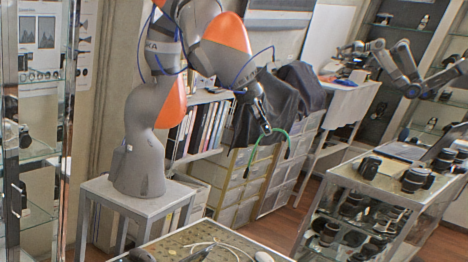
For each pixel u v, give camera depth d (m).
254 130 2.704
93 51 2.363
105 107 2.538
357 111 3.589
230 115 2.532
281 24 2.840
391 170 2.214
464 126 2.275
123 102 2.416
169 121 1.613
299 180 4.489
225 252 1.418
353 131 3.949
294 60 3.389
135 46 2.223
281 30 2.933
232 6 2.562
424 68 3.528
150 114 1.603
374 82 3.659
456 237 3.653
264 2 2.588
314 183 4.450
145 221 1.675
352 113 3.589
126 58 2.295
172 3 1.313
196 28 1.263
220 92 2.389
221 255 1.400
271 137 2.924
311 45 3.393
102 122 2.599
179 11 1.296
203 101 2.259
